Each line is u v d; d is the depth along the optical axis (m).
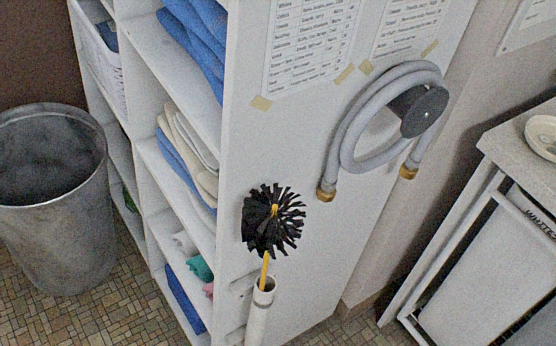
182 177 0.952
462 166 1.116
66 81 1.350
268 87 0.589
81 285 1.435
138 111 1.022
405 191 1.044
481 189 1.045
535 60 0.927
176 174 1.031
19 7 1.130
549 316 1.014
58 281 1.374
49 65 1.284
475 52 0.775
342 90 0.687
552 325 1.013
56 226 1.170
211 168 0.870
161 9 0.837
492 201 1.193
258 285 0.921
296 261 1.038
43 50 1.244
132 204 1.536
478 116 0.954
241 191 0.718
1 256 1.512
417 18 0.668
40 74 1.287
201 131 0.692
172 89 0.741
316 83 0.639
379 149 0.891
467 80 0.808
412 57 0.734
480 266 1.137
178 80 0.756
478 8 0.741
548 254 0.958
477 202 1.043
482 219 1.273
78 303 1.447
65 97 1.384
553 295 1.641
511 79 0.921
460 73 0.815
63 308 1.430
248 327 1.010
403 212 1.096
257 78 0.567
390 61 0.705
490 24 0.734
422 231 1.307
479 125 0.993
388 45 0.673
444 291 1.280
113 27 1.186
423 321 1.410
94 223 1.281
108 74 1.064
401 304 1.443
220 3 0.618
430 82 0.696
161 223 1.288
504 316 1.127
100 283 1.500
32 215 1.094
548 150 0.859
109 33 1.168
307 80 0.623
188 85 0.751
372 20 0.615
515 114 1.083
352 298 1.404
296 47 0.567
